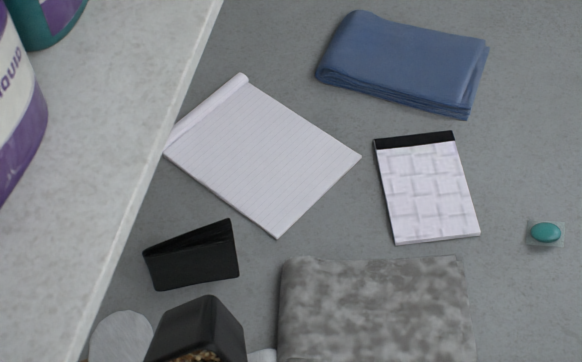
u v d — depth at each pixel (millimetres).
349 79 1272
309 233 1144
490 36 1341
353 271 1086
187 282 1096
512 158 1203
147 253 1046
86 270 587
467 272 1101
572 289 1081
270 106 1266
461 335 1026
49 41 701
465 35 1345
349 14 1353
